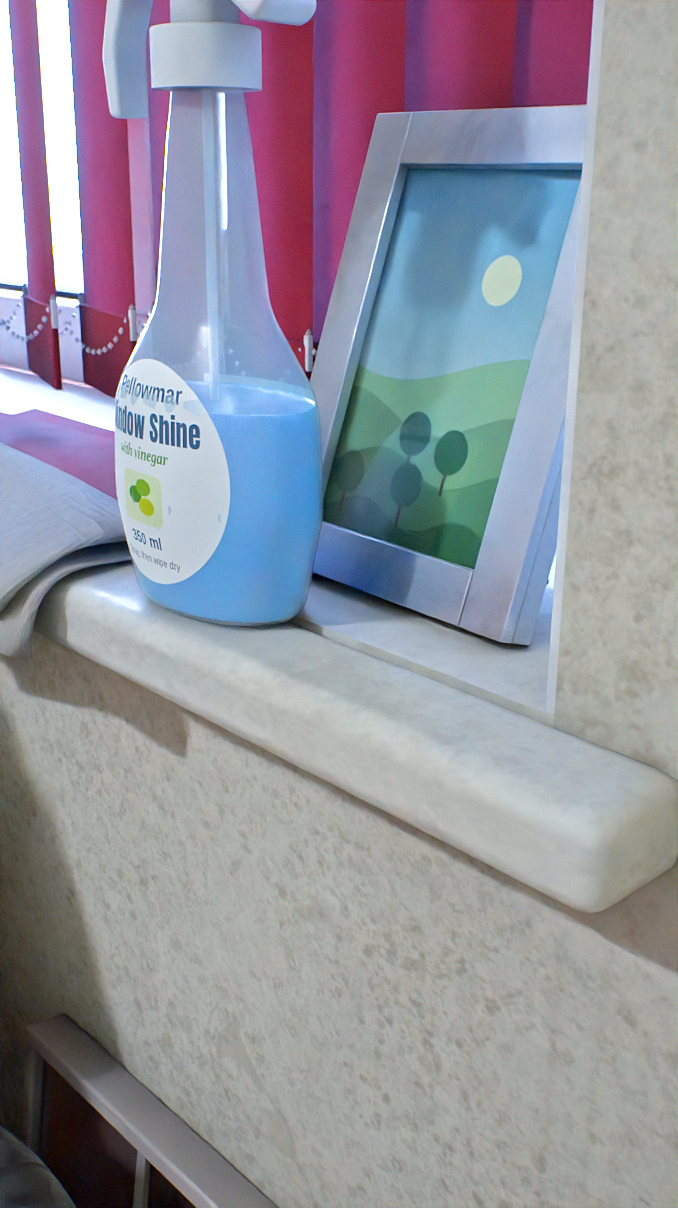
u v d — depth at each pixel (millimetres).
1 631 475
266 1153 545
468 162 441
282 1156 536
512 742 348
